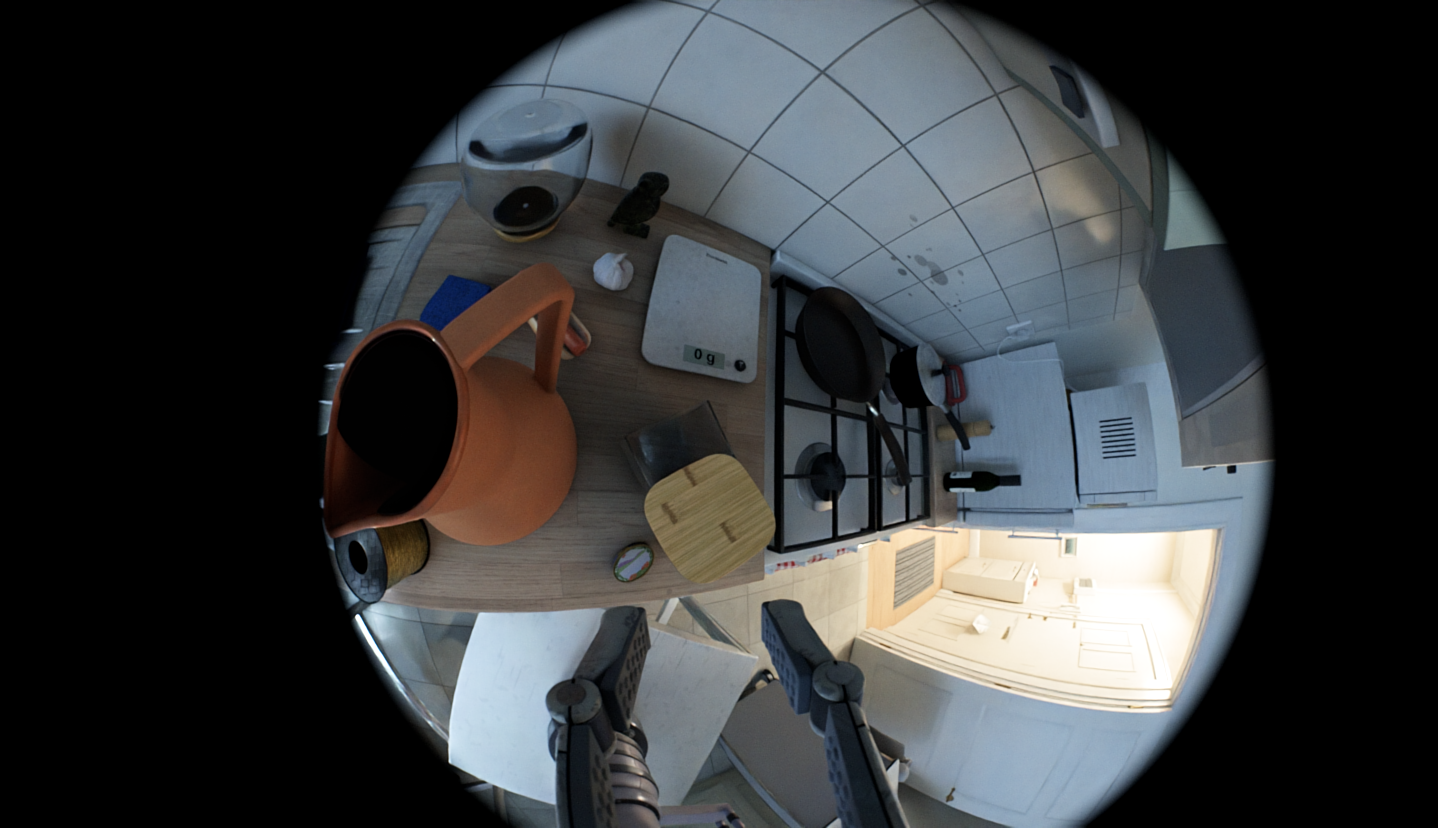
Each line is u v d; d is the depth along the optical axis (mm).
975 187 299
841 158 289
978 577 2509
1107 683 779
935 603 2496
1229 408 120
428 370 79
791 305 559
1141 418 505
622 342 314
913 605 2390
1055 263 409
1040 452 729
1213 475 447
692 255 361
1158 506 659
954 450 942
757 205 377
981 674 1197
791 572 1541
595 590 268
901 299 637
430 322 144
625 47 88
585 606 257
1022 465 772
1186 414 267
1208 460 191
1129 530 758
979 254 446
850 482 623
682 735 446
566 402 270
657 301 327
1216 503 413
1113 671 850
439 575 153
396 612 334
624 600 287
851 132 246
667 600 995
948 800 790
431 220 119
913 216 384
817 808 543
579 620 382
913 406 705
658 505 227
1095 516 889
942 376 682
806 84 179
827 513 570
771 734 922
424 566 141
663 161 273
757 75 165
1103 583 2007
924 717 1232
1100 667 942
